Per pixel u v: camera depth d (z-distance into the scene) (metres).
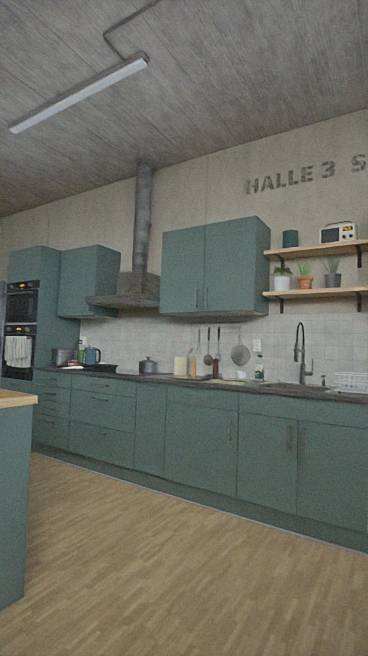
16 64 2.284
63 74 2.365
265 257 2.801
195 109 2.681
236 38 2.040
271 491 2.168
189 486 2.554
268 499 2.174
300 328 2.722
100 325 3.891
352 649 1.290
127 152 3.321
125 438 2.825
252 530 2.168
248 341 2.945
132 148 3.250
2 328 3.869
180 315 3.196
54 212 4.499
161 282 3.052
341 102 2.535
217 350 3.094
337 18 1.881
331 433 2.008
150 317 3.520
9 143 3.220
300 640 1.329
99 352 3.621
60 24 1.981
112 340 3.778
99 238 4.013
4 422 1.442
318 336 2.646
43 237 4.586
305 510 2.052
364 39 2.001
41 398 3.434
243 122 2.815
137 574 1.700
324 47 2.073
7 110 2.752
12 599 1.463
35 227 4.699
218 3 1.829
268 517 2.230
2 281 3.867
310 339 2.676
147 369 3.175
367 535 1.927
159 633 1.343
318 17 1.882
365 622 1.427
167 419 2.621
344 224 2.609
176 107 2.666
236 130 2.924
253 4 1.826
